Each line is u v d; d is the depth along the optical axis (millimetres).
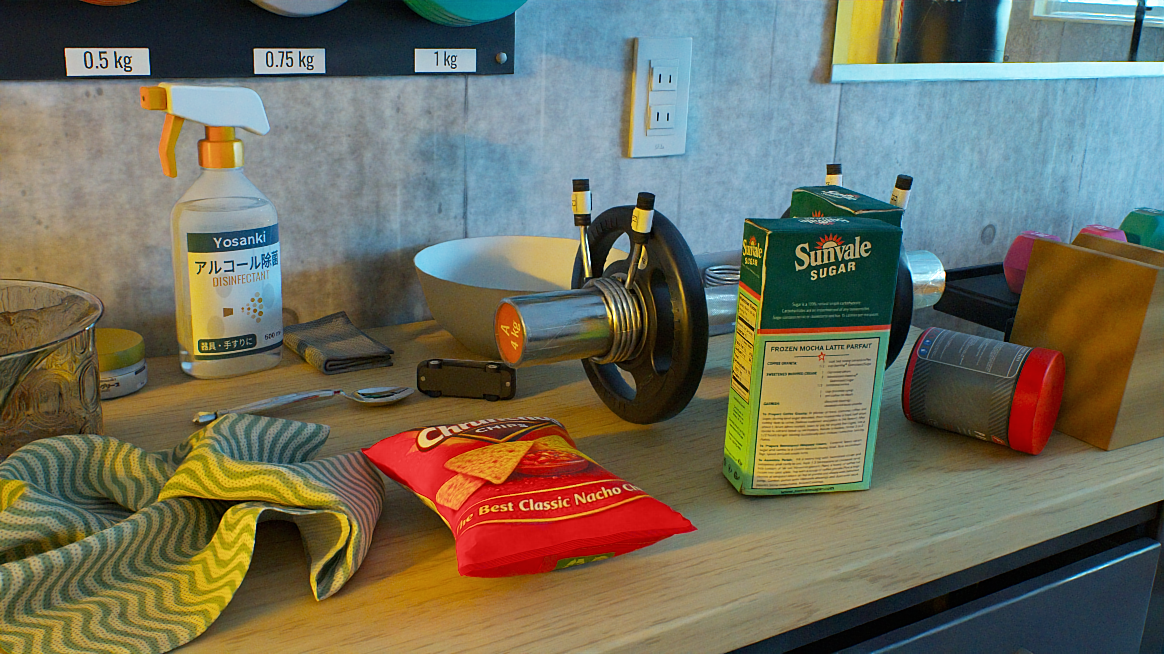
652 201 767
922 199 1414
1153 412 845
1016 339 896
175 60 898
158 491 667
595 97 1121
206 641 553
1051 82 1486
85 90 875
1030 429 786
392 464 673
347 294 1037
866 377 720
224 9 907
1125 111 1588
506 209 1101
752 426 713
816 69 1264
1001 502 740
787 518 706
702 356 774
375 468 700
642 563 644
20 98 853
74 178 887
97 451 686
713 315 854
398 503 704
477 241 1078
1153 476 805
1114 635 866
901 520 709
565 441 678
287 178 978
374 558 637
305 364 942
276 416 831
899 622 910
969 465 795
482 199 1084
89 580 591
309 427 705
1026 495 752
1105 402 831
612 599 606
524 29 1060
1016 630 790
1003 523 720
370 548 648
